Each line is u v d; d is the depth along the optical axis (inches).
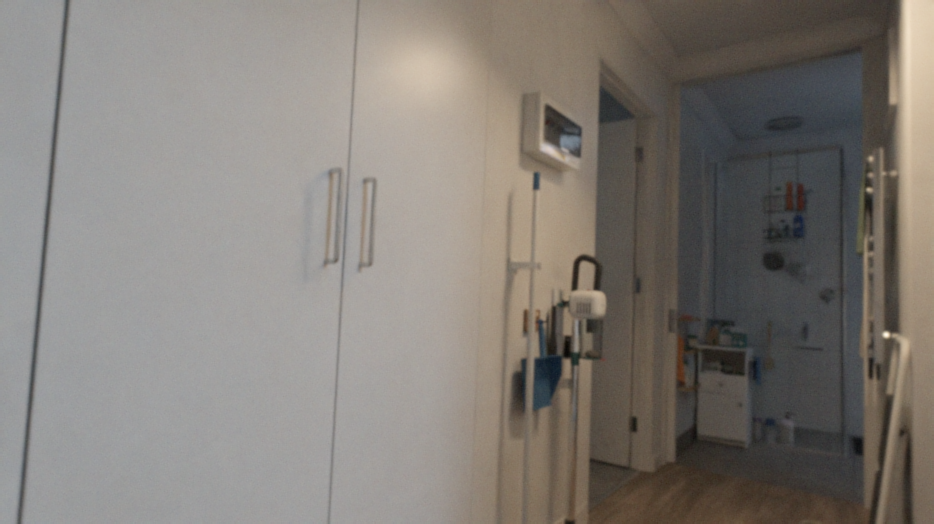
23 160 29.03
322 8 45.25
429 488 56.38
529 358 67.60
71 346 30.68
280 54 41.93
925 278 58.94
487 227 65.66
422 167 55.65
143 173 33.82
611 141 127.31
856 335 164.09
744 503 101.12
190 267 36.19
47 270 29.78
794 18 106.71
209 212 37.27
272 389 41.25
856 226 166.15
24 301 29.05
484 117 65.00
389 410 51.58
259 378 40.35
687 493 105.25
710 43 118.20
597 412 124.36
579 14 87.88
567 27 84.18
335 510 46.19
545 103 71.77
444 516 58.41
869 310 103.12
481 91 64.50
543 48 77.66
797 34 111.70
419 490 55.09
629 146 124.42
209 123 37.29
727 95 146.53
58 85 30.72
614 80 104.16
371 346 49.70
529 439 66.95
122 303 32.83
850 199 167.59
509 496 69.60
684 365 134.64
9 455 28.51
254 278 40.04
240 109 39.18
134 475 33.34
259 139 40.42
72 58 30.77
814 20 107.13
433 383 56.97
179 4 35.66
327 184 45.62
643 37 112.33
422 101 55.69
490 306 66.14
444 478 58.44
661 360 124.30
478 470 63.91
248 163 39.68
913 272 59.59
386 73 51.42
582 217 88.56
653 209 121.55
